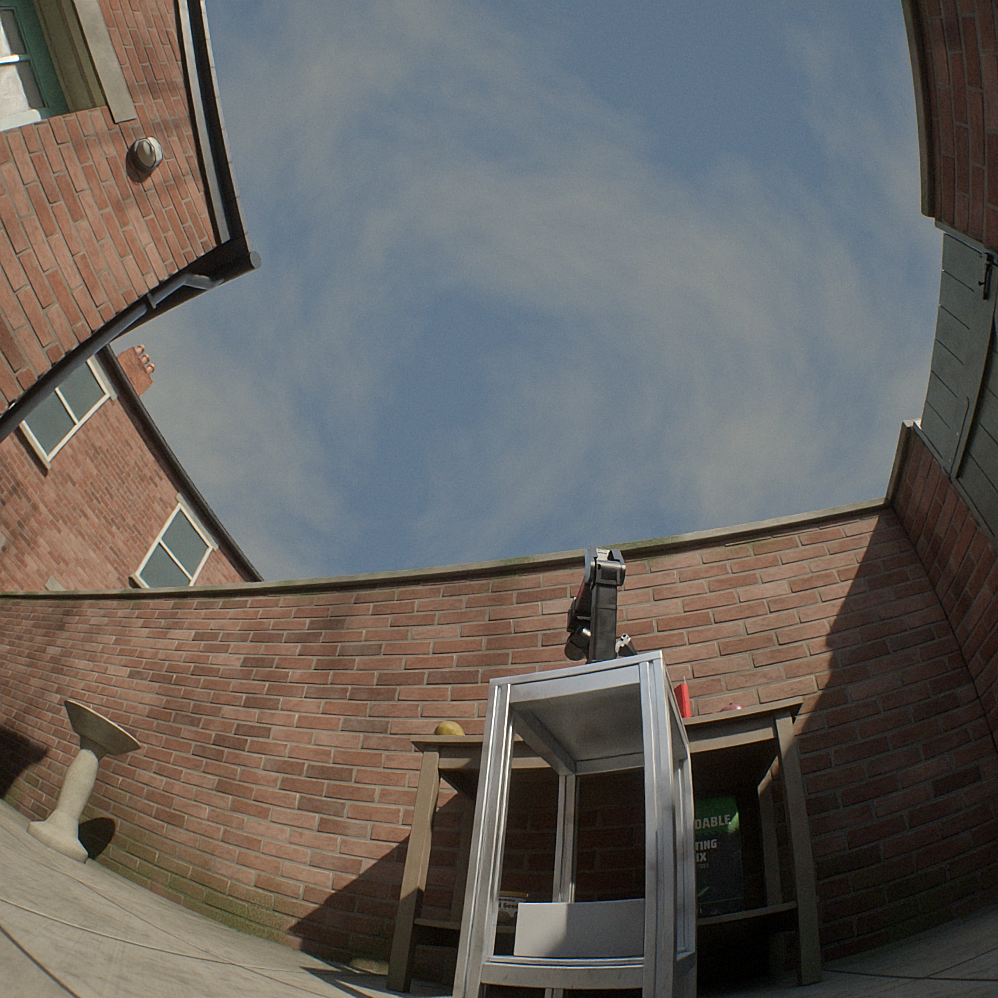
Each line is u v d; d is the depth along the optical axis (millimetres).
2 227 1010
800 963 624
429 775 1273
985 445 1173
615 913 591
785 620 1769
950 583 1448
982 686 1168
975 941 393
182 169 1870
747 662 1702
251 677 2264
